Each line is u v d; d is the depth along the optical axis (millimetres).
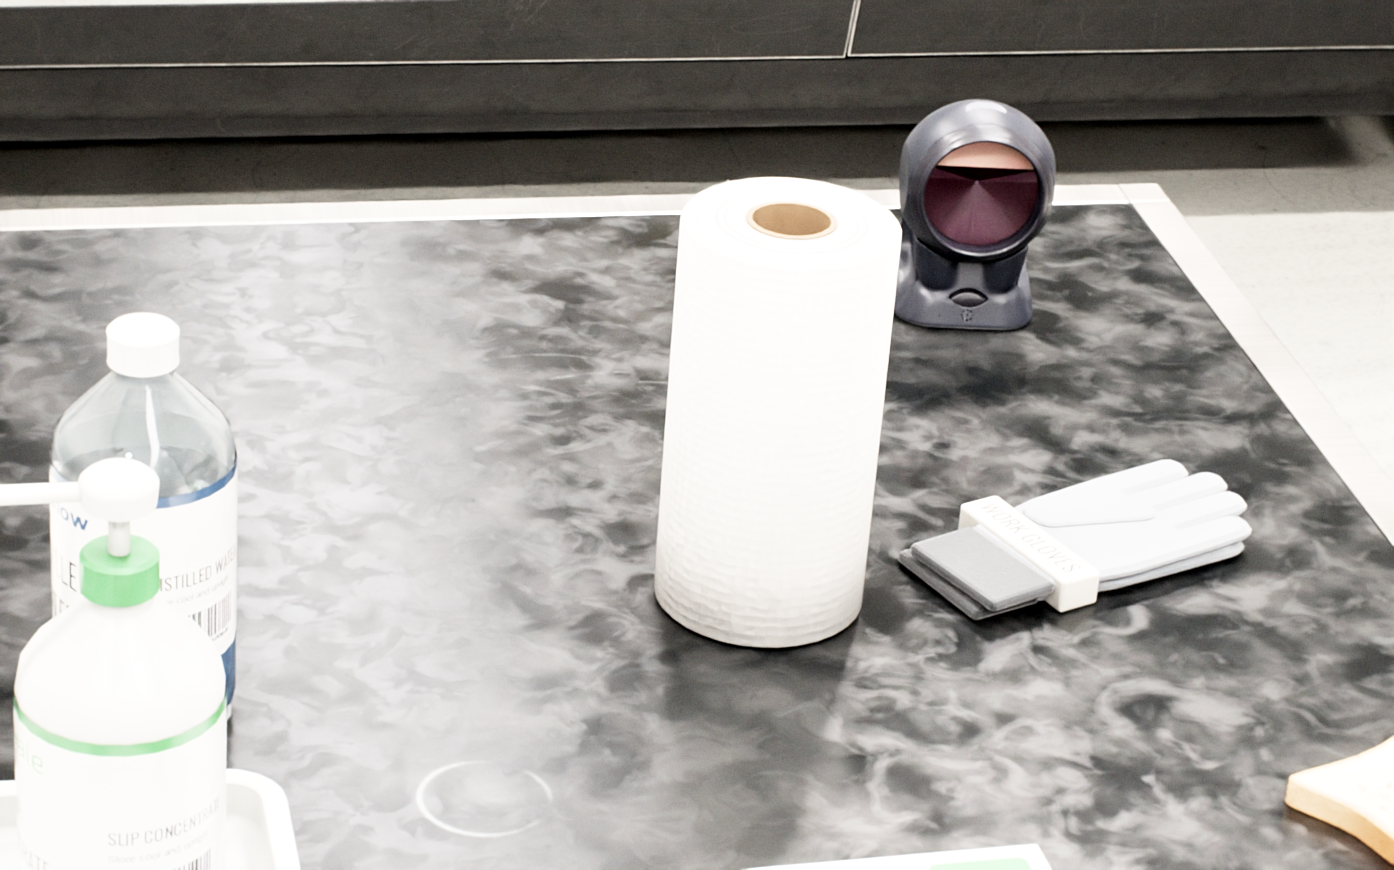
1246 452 2101
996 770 1770
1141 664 1872
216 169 4378
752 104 4135
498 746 1760
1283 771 1787
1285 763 1794
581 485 2009
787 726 1794
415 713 1782
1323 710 1843
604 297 2234
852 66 4097
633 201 2371
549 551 1939
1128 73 4185
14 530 1920
